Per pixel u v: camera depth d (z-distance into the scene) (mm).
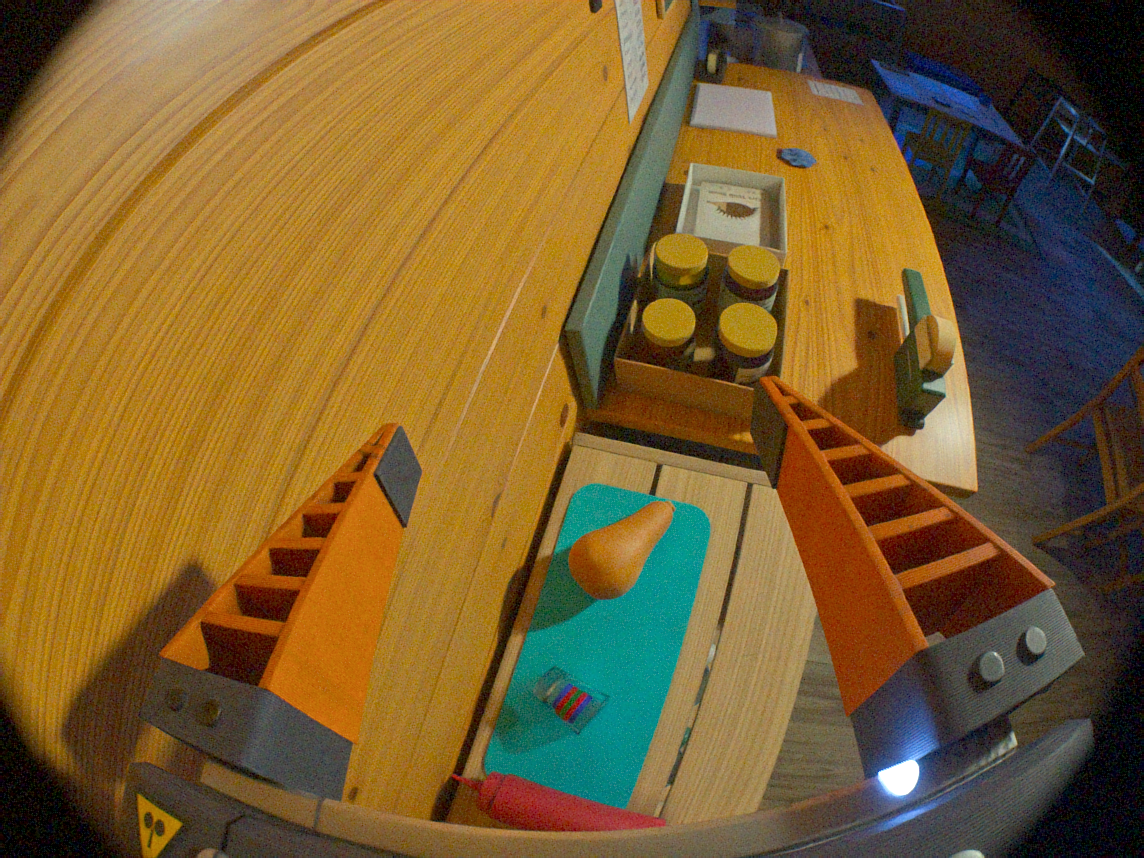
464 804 352
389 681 248
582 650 413
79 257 64
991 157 1720
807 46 1264
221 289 113
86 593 74
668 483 478
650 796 334
